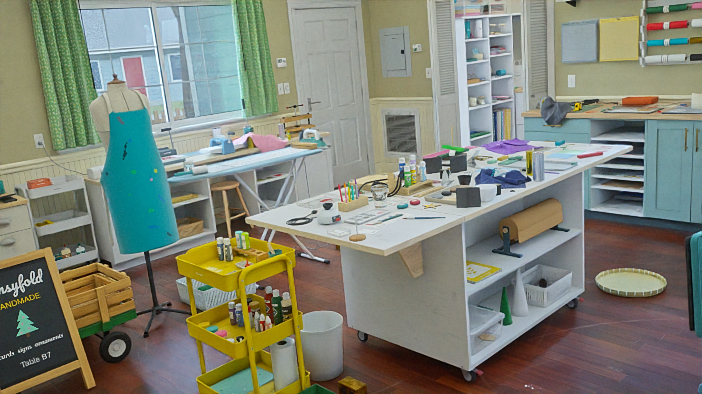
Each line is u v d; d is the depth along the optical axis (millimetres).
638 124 5380
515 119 7583
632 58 5301
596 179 5211
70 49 5060
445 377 3041
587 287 3915
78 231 5306
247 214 5915
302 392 2672
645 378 2872
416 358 3247
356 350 3393
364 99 7465
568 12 5656
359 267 3274
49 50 4935
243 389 2827
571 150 3783
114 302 3492
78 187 4856
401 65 7194
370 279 3233
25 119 4926
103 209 4904
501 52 7335
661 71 5204
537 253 3218
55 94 4969
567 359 3098
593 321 3464
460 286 2802
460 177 3162
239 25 5997
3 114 4815
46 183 4804
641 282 3909
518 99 7469
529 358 3142
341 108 7244
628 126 5403
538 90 5931
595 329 3373
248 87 6208
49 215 5066
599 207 5192
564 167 3316
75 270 3779
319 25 6889
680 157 4603
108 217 3787
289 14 6570
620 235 4797
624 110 4892
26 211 4482
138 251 3689
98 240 5139
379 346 3413
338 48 7113
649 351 3099
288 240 5472
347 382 2943
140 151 3665
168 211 3806
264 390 2811
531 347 3248
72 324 3251
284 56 6599
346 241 2463
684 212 4664
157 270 5011
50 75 4917
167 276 4849
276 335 2620
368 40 7423
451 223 2589
